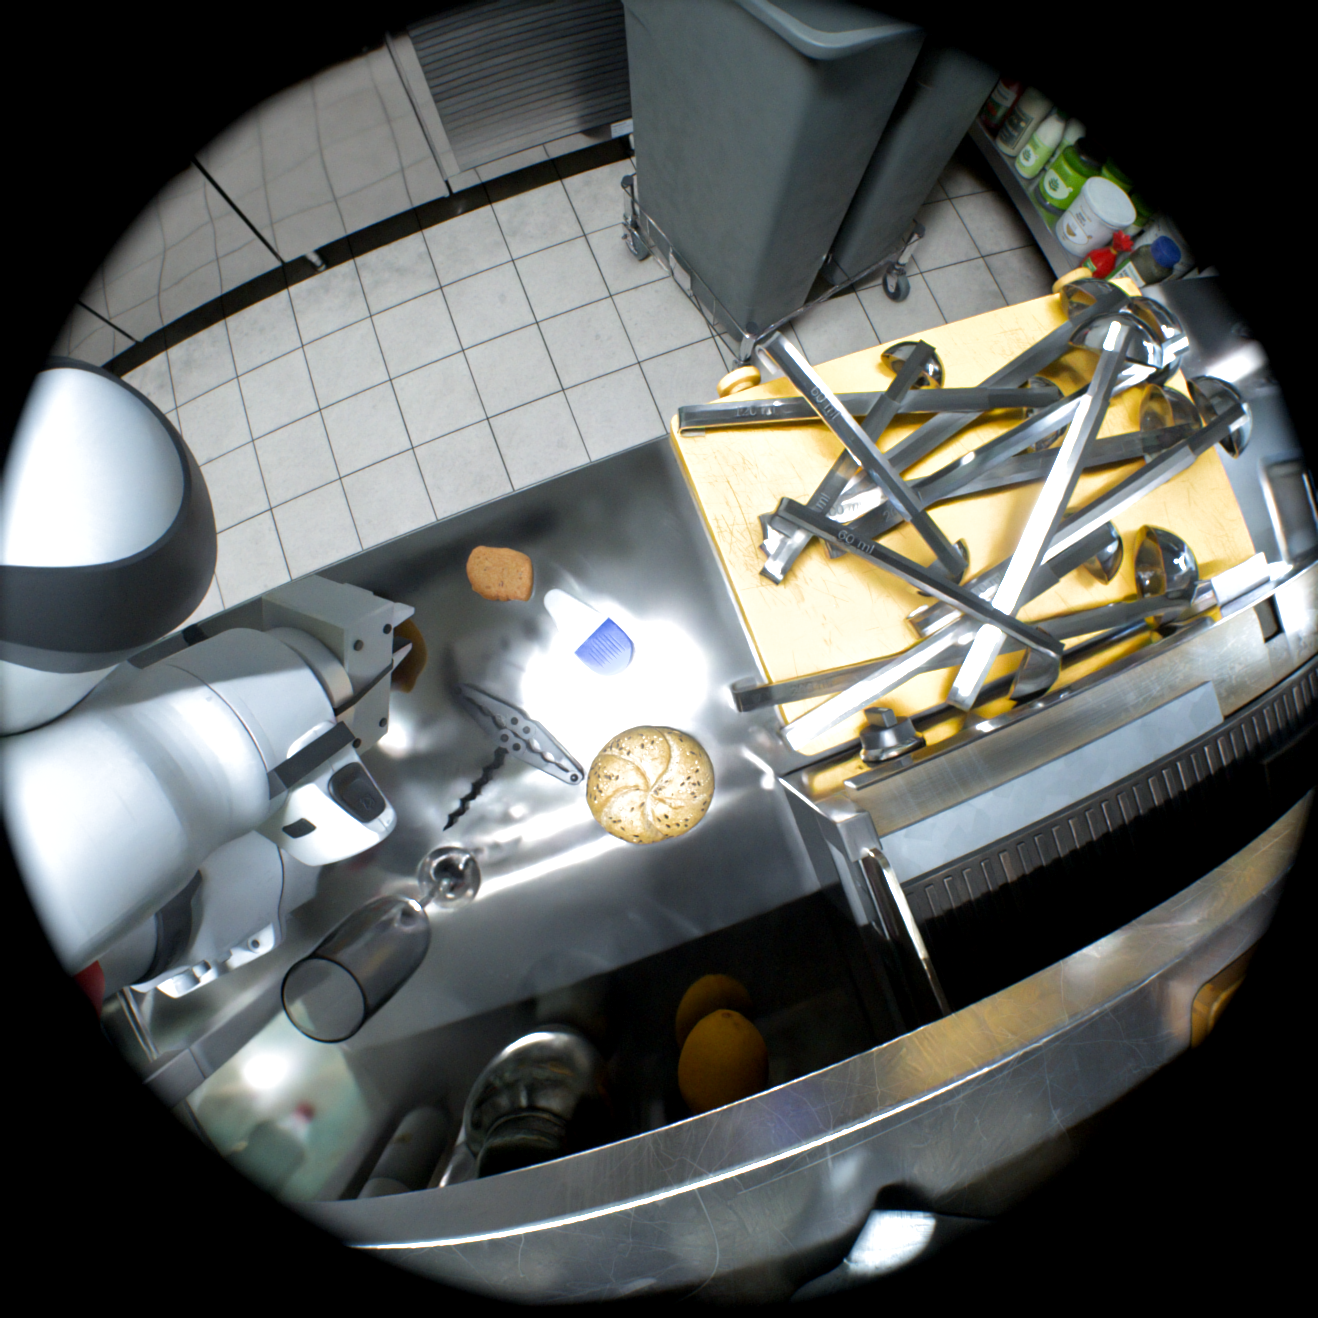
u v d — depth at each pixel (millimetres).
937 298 1438
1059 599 506
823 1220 200
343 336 1430
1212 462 514
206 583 177
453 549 528
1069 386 518
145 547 144
